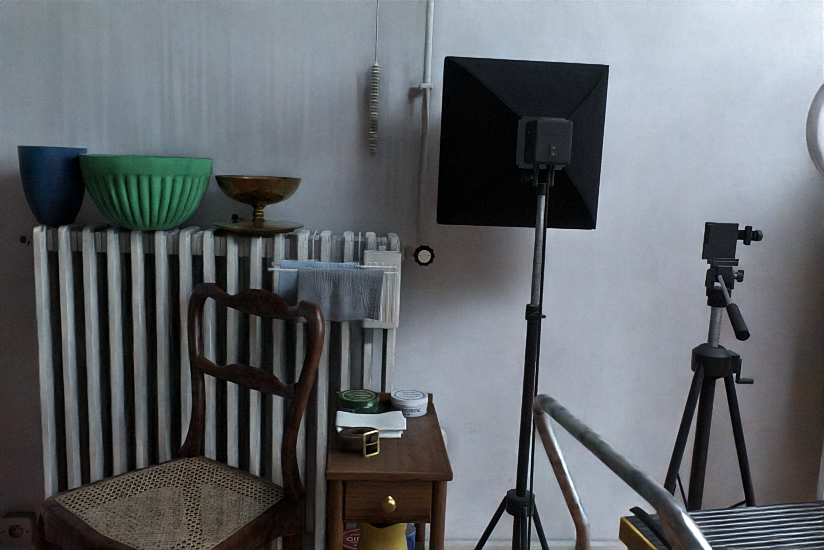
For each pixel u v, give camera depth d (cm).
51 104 180.0
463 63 163.4
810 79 192.7
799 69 192.0
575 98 156.2
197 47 180.2
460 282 195.2
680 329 202.0
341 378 176.2
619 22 186.6
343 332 174.3
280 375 175.5
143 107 181.7
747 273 200.7
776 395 207.5
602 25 186.4
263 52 181.5
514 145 153.1
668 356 203.1
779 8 188.9
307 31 181.4
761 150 195.0
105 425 179.7
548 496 207.8
